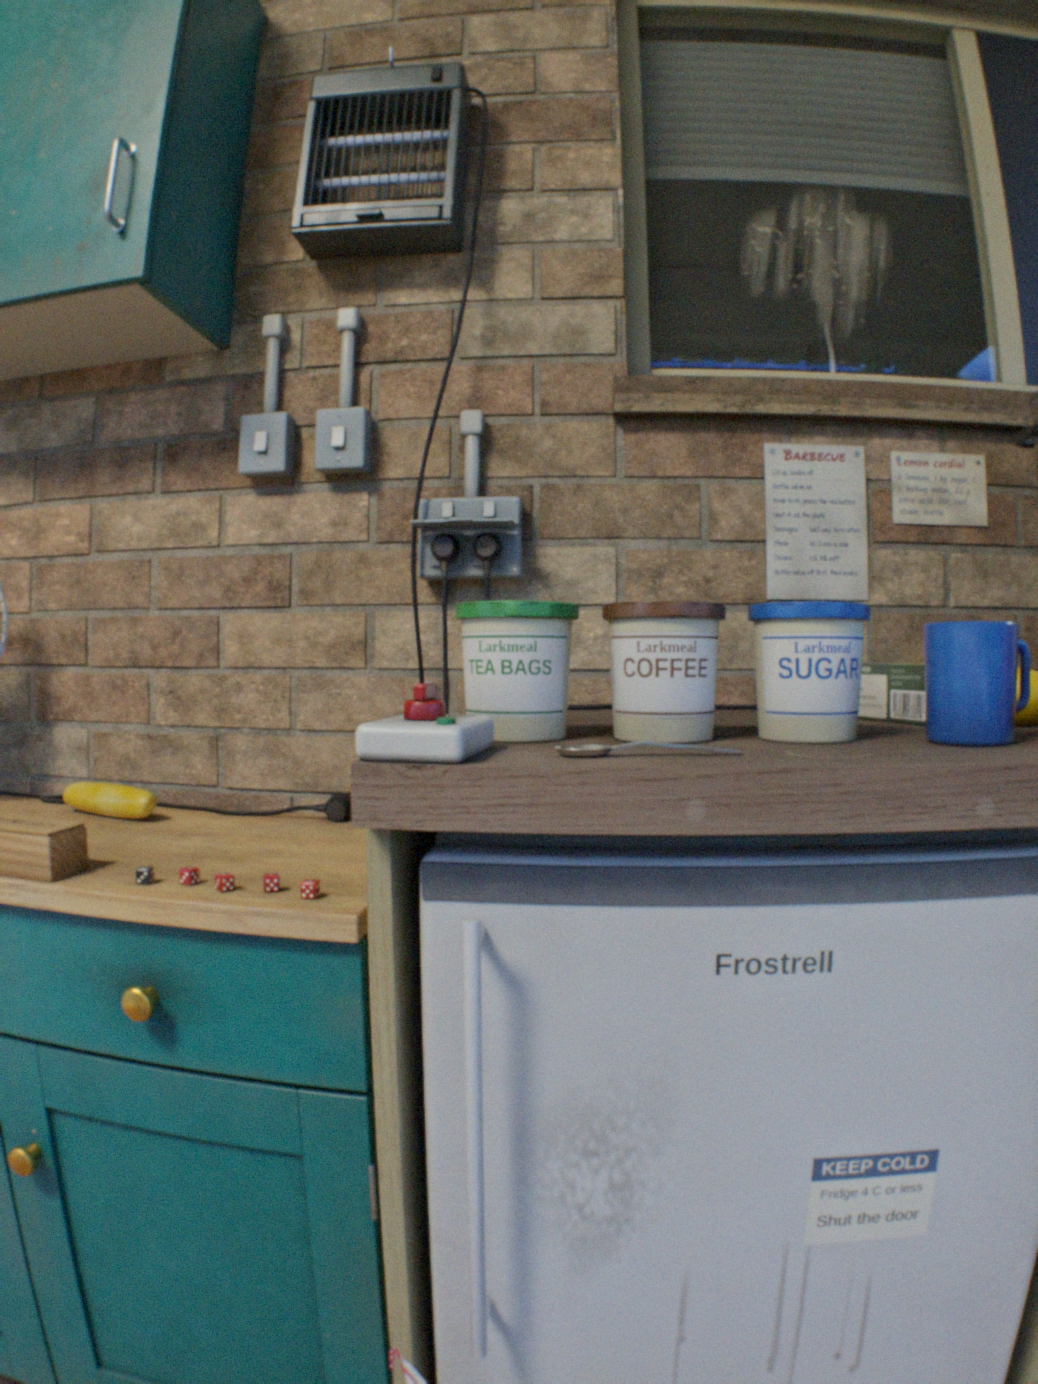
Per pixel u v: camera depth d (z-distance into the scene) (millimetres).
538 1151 553
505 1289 556
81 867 790
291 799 1194
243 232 1200
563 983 552
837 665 639
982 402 1103
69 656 1224
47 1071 749
